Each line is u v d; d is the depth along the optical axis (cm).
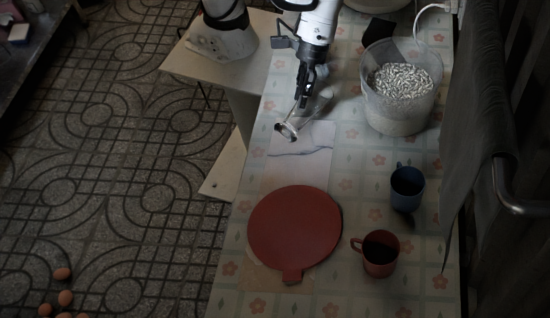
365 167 121.9
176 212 199.4
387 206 116.1
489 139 51.2
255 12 163.5
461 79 72.3
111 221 195.9
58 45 247.2
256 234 109.7
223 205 202.1
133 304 178.4
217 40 145.9
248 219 112.6
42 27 227.5
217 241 193.3
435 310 103.1
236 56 150.5
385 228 113.0
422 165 123.0
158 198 202.5
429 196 118.2
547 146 64.9
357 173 120.8
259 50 154.0
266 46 155.1
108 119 223.4
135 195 202.8
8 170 206.5
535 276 68.9
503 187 47.8
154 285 182.6
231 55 149.5
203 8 141.0
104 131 219.7
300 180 118.9
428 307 103.3
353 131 127.8
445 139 85.2
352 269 107.2
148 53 247.0
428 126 129.9
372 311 102.3
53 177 205.7
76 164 209.6
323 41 117.1
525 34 81.7
